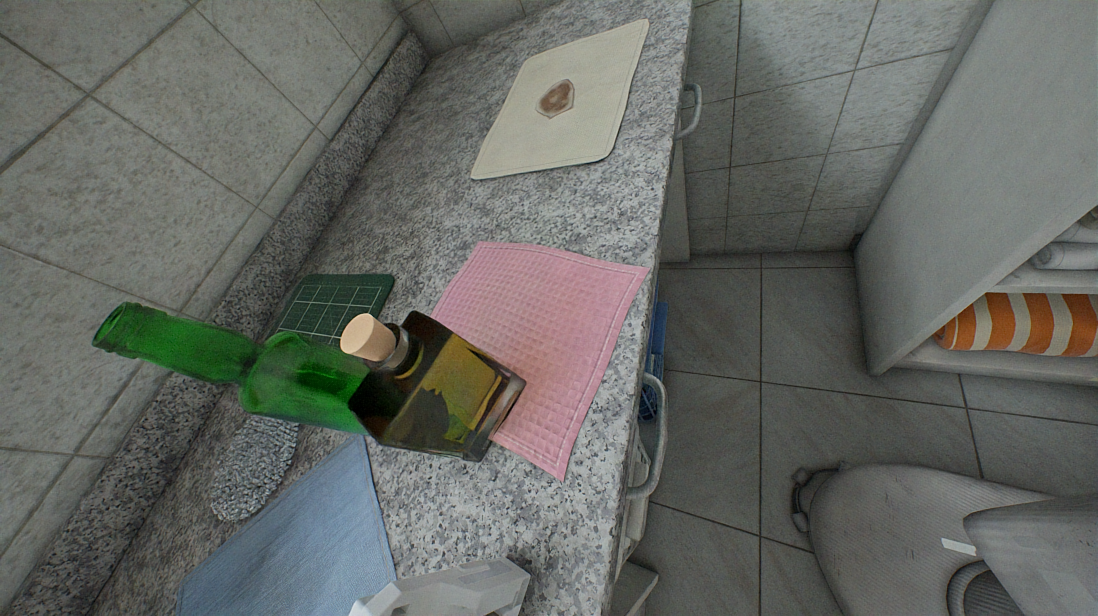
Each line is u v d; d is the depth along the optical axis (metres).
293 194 0.616
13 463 0.386
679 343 1.153
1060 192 0.413
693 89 0.564
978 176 0.549
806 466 0.874
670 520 0.941
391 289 0.471
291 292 0.593
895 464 0.640
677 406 1.066
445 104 0.687
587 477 0.255
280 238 0.589
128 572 0.429
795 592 0.782
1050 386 0.763
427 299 0.429
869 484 0.632
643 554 0.932
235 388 0.525
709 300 1.177
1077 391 0.744
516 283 0.375
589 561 0.230
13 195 0.378
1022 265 0.534
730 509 0.898
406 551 0.288
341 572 0.303
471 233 0.453
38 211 0.392
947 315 0.622
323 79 0.659
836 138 0.784
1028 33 0.470
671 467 0.998
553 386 0.299
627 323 0.298
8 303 0.379
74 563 0.414
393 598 0.154
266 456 0.413
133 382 0.463
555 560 0.239
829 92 0.709
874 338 0.880
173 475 0.487
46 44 0.391
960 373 0.833
